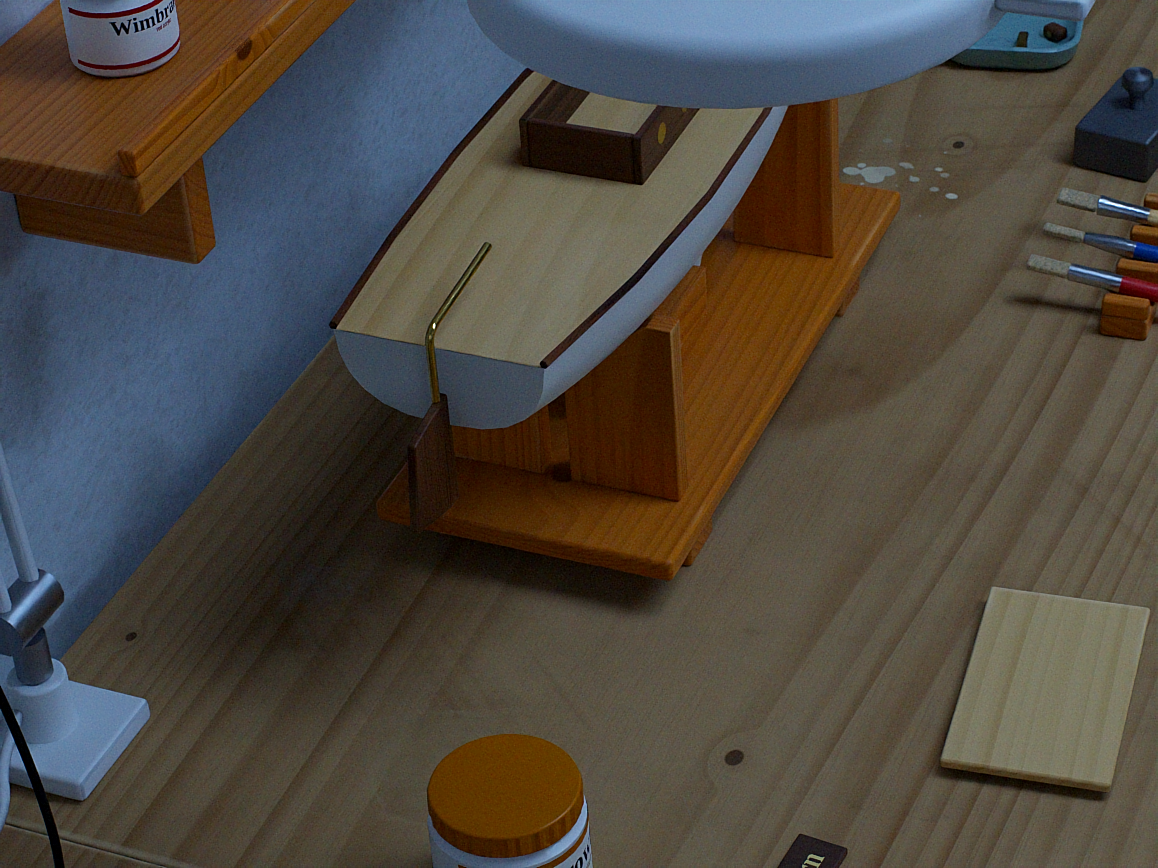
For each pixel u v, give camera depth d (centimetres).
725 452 138.3
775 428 144.8
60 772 125.5
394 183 162.3
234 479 144.2
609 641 132.2
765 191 150.8
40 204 126.0
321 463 144.8
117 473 139.4
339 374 151.1
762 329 146.6
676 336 130.7
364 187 158.9
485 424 123.2
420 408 124.1
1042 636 129.2
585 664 131.0
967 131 167.2
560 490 136.7
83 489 136.7
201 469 147.3
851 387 147.2
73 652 134.0
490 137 136.9
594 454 135.8
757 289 149.6
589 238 128.9
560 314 123.7
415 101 162.9
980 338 150.1
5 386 128.8
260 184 147.6
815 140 147.8
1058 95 169.9
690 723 127.4
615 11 86.0
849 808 122.4
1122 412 144.1
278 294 151.7
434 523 136.2
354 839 122.8
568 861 115.2
